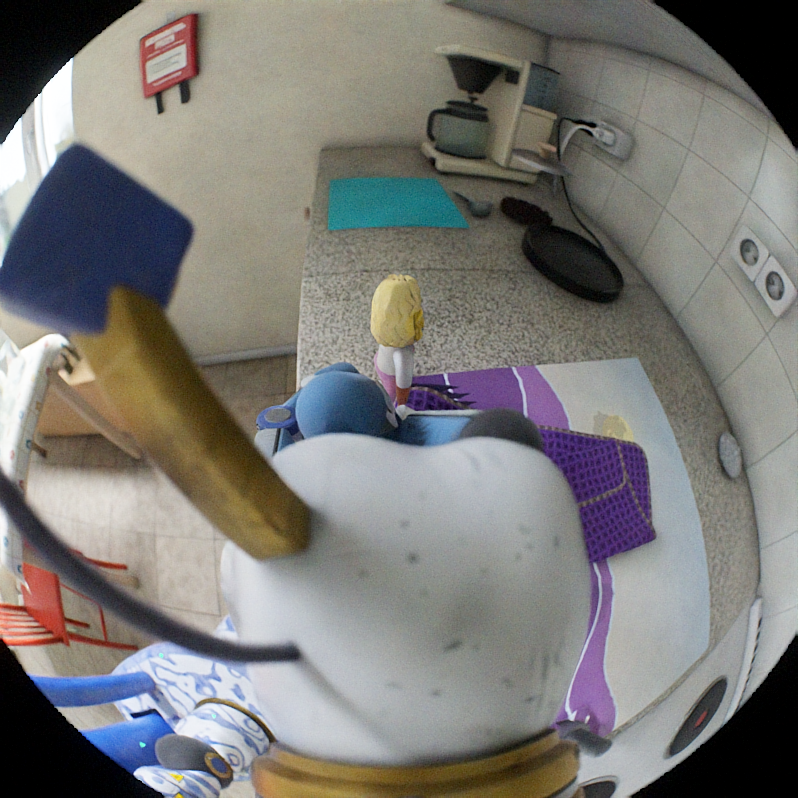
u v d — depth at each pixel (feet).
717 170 0.624
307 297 1.125
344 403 0.236
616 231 1.654
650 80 0.643
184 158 1.875
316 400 0.237
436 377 0.968
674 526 0.719
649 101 0.789
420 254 1.313
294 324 4.168
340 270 1.219
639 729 0.286
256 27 0.932
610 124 1.247
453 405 0.873
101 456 3.398
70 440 3.395
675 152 0.859
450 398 0.879
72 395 2.118
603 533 0.694
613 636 0.546
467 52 1.054
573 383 0.998
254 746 0.613
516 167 1.872
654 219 1.277
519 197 1.851
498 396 0.948
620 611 0.589
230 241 2.867
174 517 3.183
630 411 0.956
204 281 3.206
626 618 0.573
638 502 0.758
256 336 4.209
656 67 0.500
